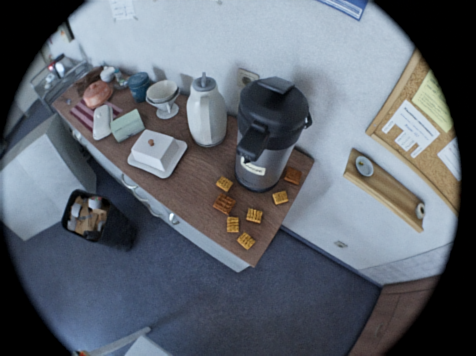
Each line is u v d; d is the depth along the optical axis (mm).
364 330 1004
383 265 991
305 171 728
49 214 1292
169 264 1389
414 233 637
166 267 1378
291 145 472
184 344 1114
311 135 688
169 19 571
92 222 1028
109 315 1162
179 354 1071
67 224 1046
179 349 1092
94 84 825
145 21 622
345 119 543
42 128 994
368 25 275
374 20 253
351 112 509
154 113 852
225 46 580
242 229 633
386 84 363
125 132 759
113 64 1043
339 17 307
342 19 307
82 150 1589
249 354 1087
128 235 1337
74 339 986
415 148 410
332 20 325
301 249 1448
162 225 1519
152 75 936
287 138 434
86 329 1064
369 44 314
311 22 364
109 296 1236
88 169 1550
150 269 1364
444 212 441
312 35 395
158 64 836
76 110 898
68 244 1391
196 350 1096
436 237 535
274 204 671
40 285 1160
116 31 749
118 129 724
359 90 437
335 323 1162
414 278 836
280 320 1209
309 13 344
